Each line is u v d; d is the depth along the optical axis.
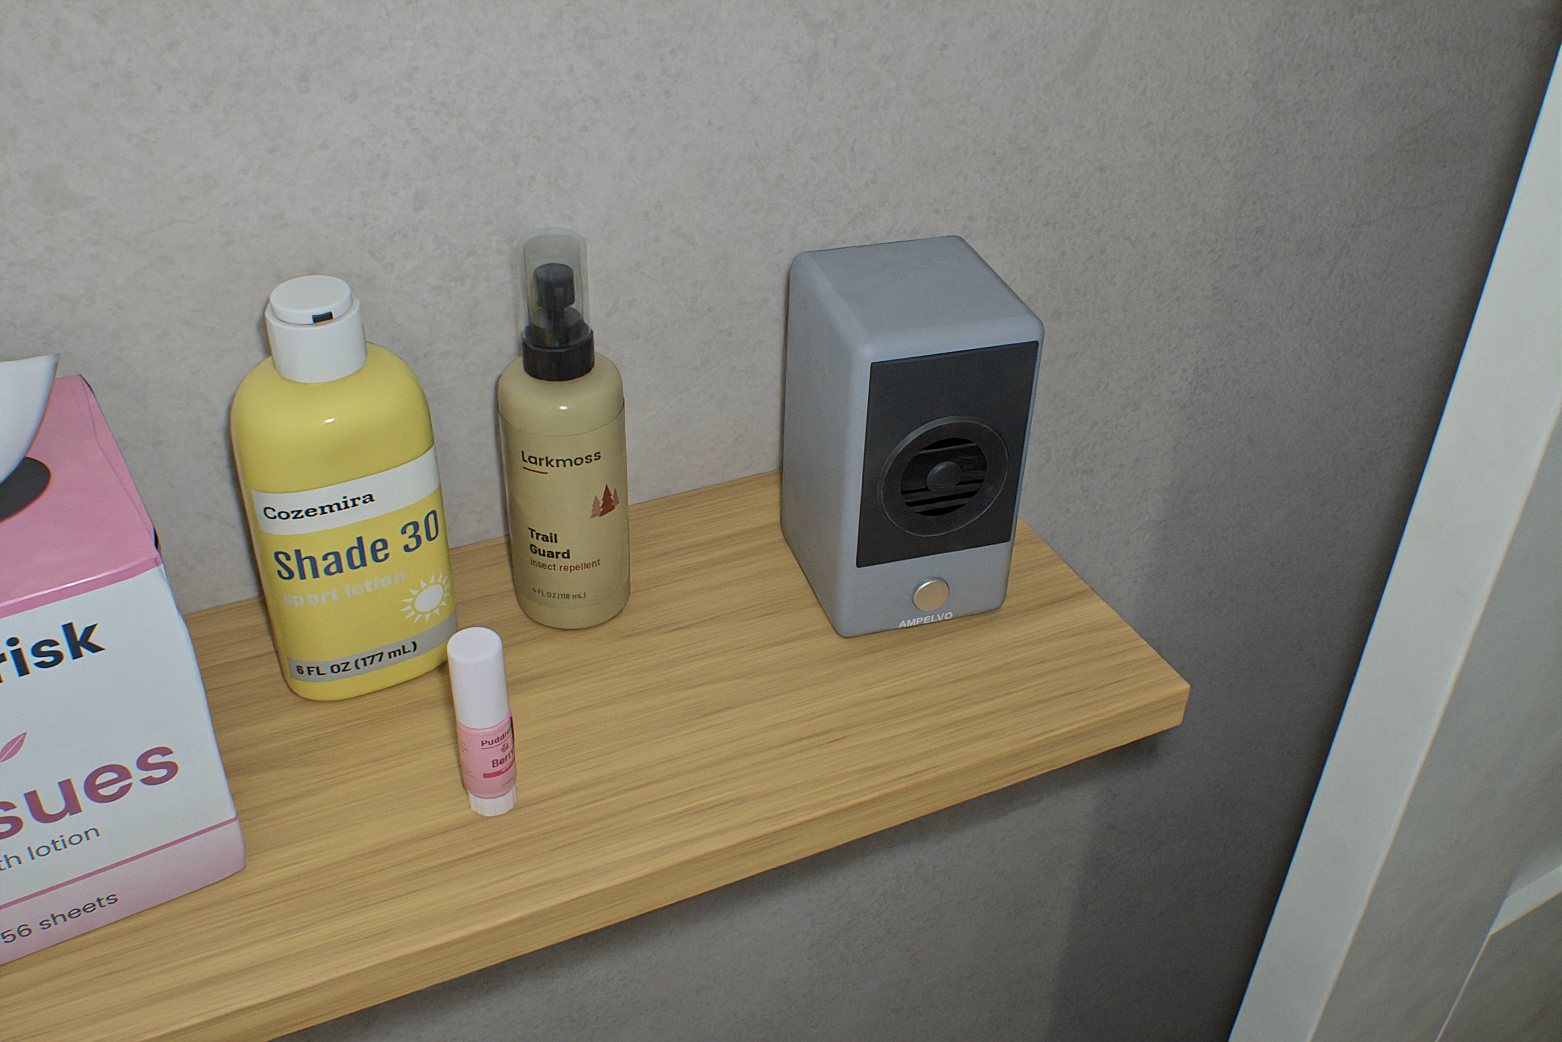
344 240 0.514
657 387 0.606
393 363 0.483
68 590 0.382
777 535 0.618
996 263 0.649
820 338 0.523
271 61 0.471
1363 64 0.680
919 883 0.885
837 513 0.536
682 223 0.570
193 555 0.555
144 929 0.446
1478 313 0.431
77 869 0.428
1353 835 0.536
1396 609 0.490
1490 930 0.637
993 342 0.503
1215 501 0.809
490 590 0.583
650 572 0.595
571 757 0.511
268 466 0.466
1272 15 0.640
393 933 0.448
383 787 0.497
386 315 0.537
